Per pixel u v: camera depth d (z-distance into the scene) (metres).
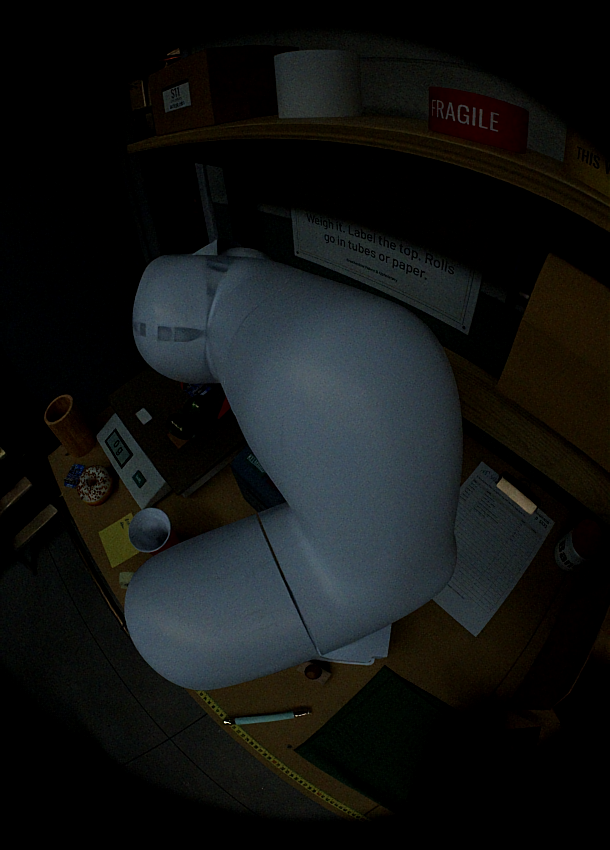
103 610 1.340
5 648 1.100
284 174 0.686
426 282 0.627
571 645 0.365
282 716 0.433
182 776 0.850
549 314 0.263
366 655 0.445
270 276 0.164
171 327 0.184
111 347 1.862
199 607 0.131
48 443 1.935
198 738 0.992
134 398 0.799
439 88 0.195
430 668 0.478
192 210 2.273
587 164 0.154
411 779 0.340
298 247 0.816
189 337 0.189
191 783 0.829
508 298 0.342
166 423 0.691
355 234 0.672
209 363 0.202
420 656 0.494
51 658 1.136
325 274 0.819
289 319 0.114
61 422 0.681
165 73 0.334
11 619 1.223
